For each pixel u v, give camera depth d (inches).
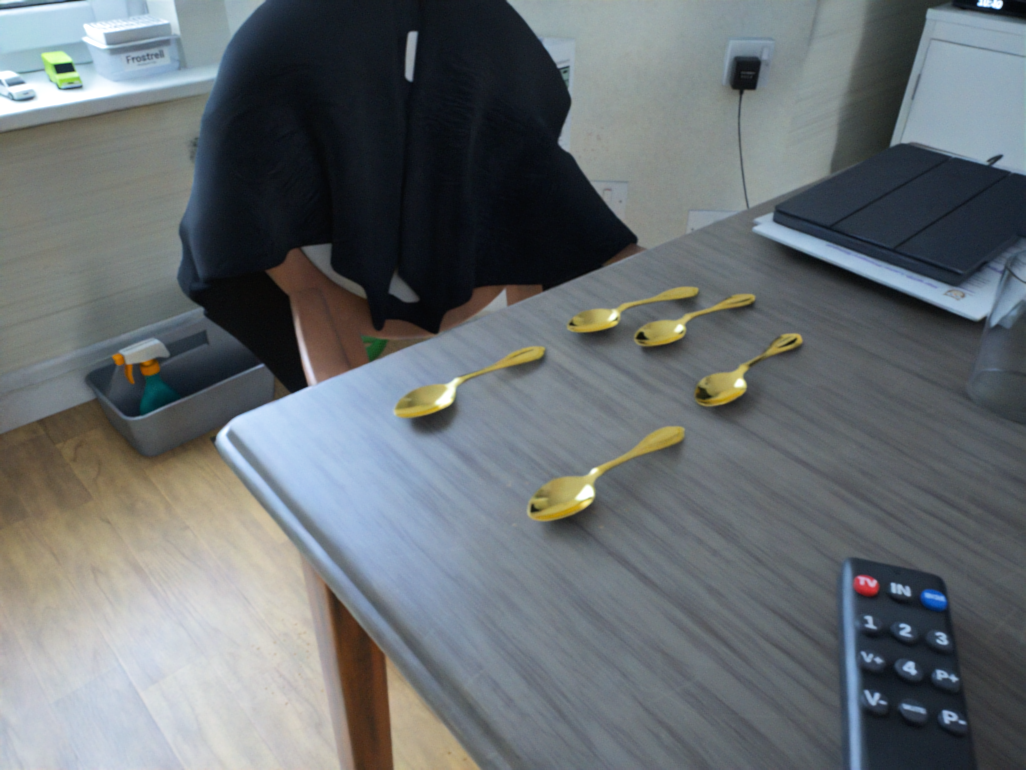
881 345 26.24
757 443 22.26
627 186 72.05
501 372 24.73
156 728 47.59
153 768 45.72
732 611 17.74
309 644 52.18
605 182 71.93
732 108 68.17
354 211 34.79
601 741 15.31
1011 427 23.00
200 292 36.43
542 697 16.01
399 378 24.40
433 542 19.19
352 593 18.54
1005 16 62.73
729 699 16.05
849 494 20.72
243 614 54.00
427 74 36.78
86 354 69.99
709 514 20.07
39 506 61.66
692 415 23.19
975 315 26.05
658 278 29.56
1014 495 20.81
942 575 18.67
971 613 17.84
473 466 21.33
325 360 33.18
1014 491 20.93
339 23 33.37
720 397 23.81
